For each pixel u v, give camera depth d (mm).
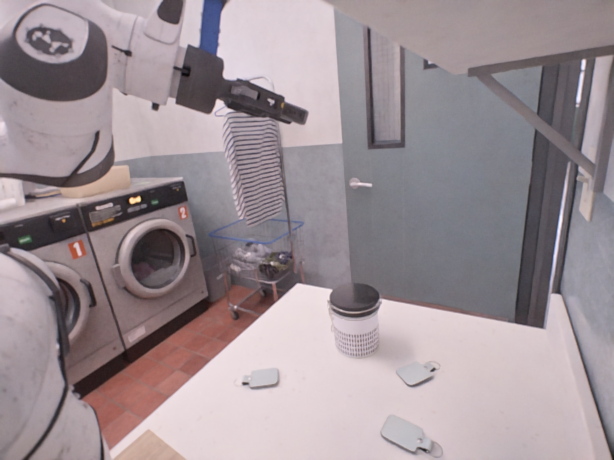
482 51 365
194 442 533
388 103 1789
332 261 2317
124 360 2079
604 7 229
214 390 637
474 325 742
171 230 2155
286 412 571
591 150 533
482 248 1629
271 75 2093
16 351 198
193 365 1978
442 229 1702
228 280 2803
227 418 571
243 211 1944
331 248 2286
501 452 468
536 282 1591
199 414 586
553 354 609
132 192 1945
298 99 2051
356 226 1961
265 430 541
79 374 1761
